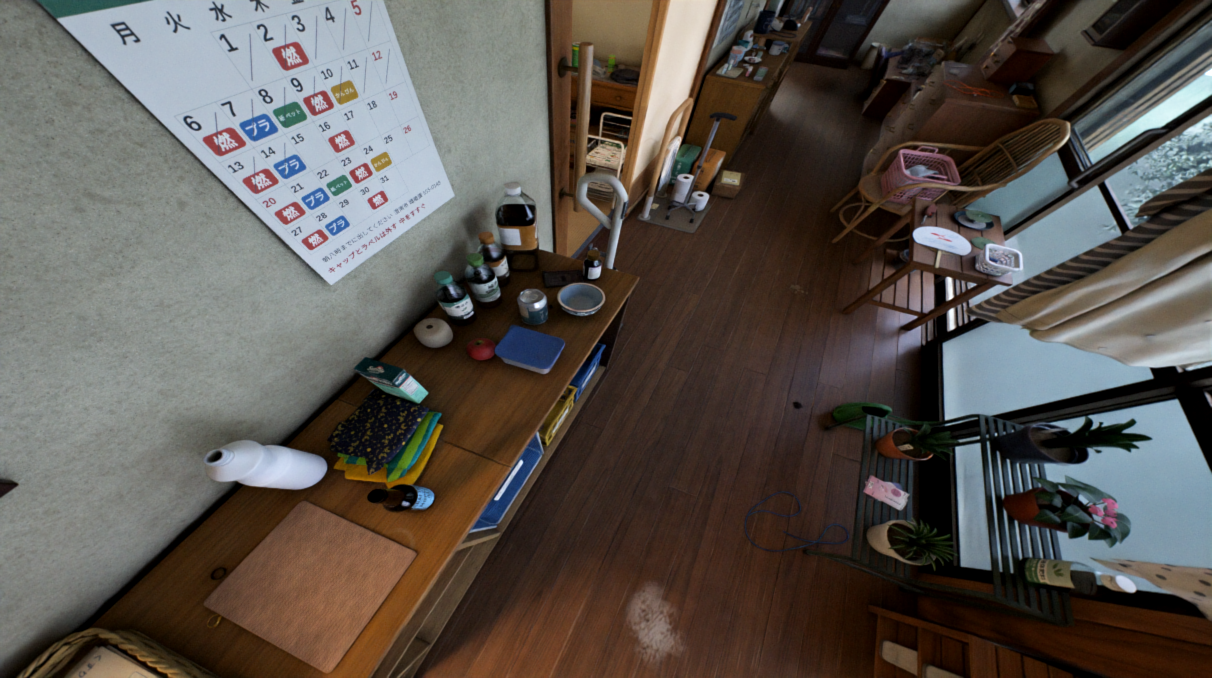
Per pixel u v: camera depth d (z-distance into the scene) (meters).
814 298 2.351
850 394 1.949
